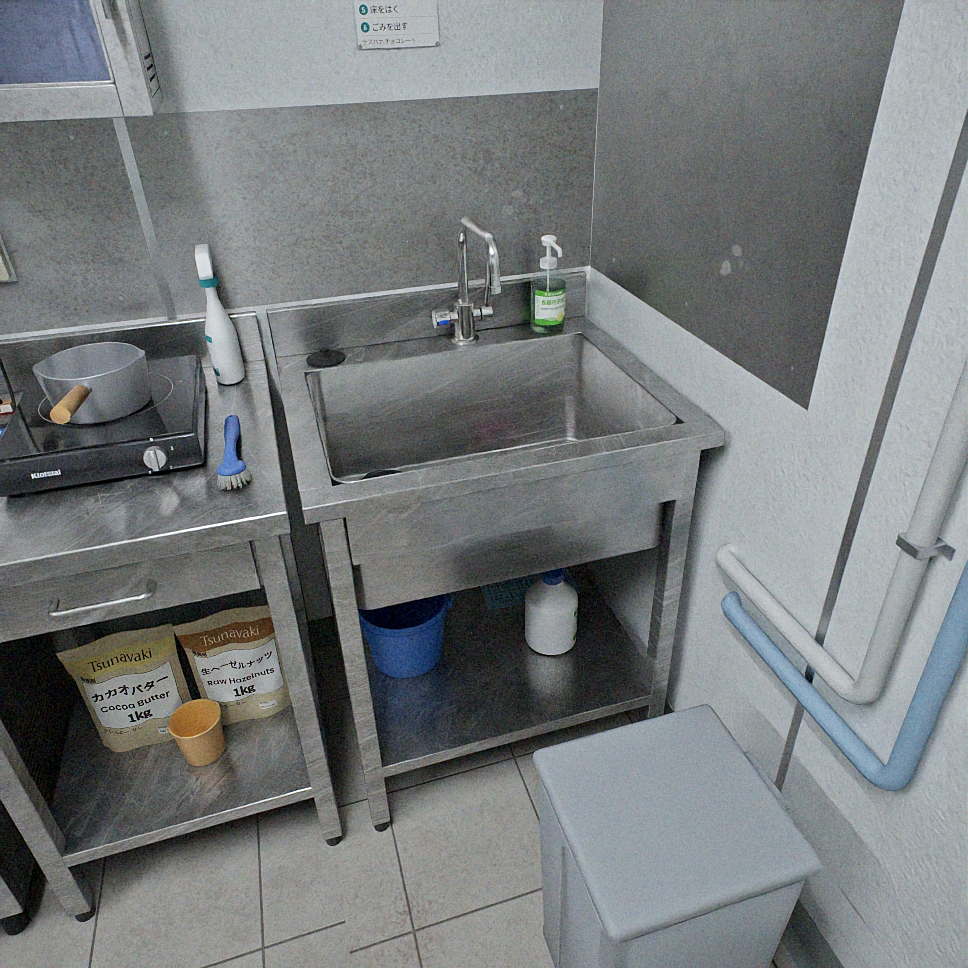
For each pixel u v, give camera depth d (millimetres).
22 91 1042
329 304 1548
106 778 1480
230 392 1434
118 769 1496
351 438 1611
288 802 1448
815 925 1309
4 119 1052
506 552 1315
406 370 1568
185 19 1268
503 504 1210
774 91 1033
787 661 1211
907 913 1079
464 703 1608
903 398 912
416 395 1604
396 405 1602
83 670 1422
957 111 782
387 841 1563
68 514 1096
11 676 1486
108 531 1057
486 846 1548
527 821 1592
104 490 1149
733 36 1095
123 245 1409
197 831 1597
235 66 1320
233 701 1547
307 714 1344
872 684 1009
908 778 992
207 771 1485
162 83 1302
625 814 1052
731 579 1294
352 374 1538
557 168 1572
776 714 1303
